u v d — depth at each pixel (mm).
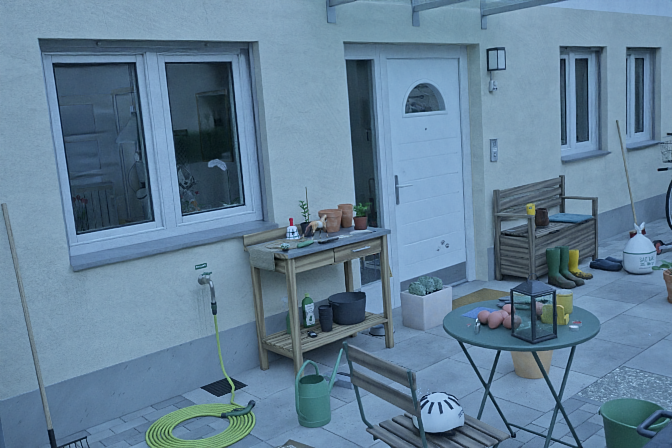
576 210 7235
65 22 3557
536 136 6610
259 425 3686
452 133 6012
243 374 4436
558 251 5887
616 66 7573
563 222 6421
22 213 3489
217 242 4284
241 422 3702
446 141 5966
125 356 3930
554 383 3942
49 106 3671
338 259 4340
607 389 3812
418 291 5041
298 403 3525
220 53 4350
